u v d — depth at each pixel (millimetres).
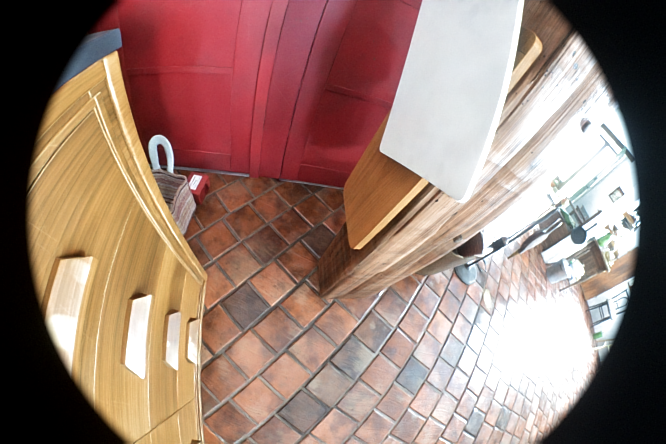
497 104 168
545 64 130
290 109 851
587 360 1225
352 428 623
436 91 265
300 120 902
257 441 498
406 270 689
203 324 701
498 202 363
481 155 195
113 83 145
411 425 668
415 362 868
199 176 953
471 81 200
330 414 645
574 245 1471
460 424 690
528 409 769
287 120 897
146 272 329
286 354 750
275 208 1109
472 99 202
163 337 370
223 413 527
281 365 718
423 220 402
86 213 157
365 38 604
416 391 781
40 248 81
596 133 2019
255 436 509
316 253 1045
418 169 303
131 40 410
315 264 1012
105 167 186
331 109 871
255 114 833
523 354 1050
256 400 603
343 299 958
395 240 466
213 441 439
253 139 945
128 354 205
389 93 809
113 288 213
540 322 1286
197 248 858
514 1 107
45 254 87
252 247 956
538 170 281
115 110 171
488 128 183
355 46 632
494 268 1422
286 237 1040
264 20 515
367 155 518
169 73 594
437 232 476
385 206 415
